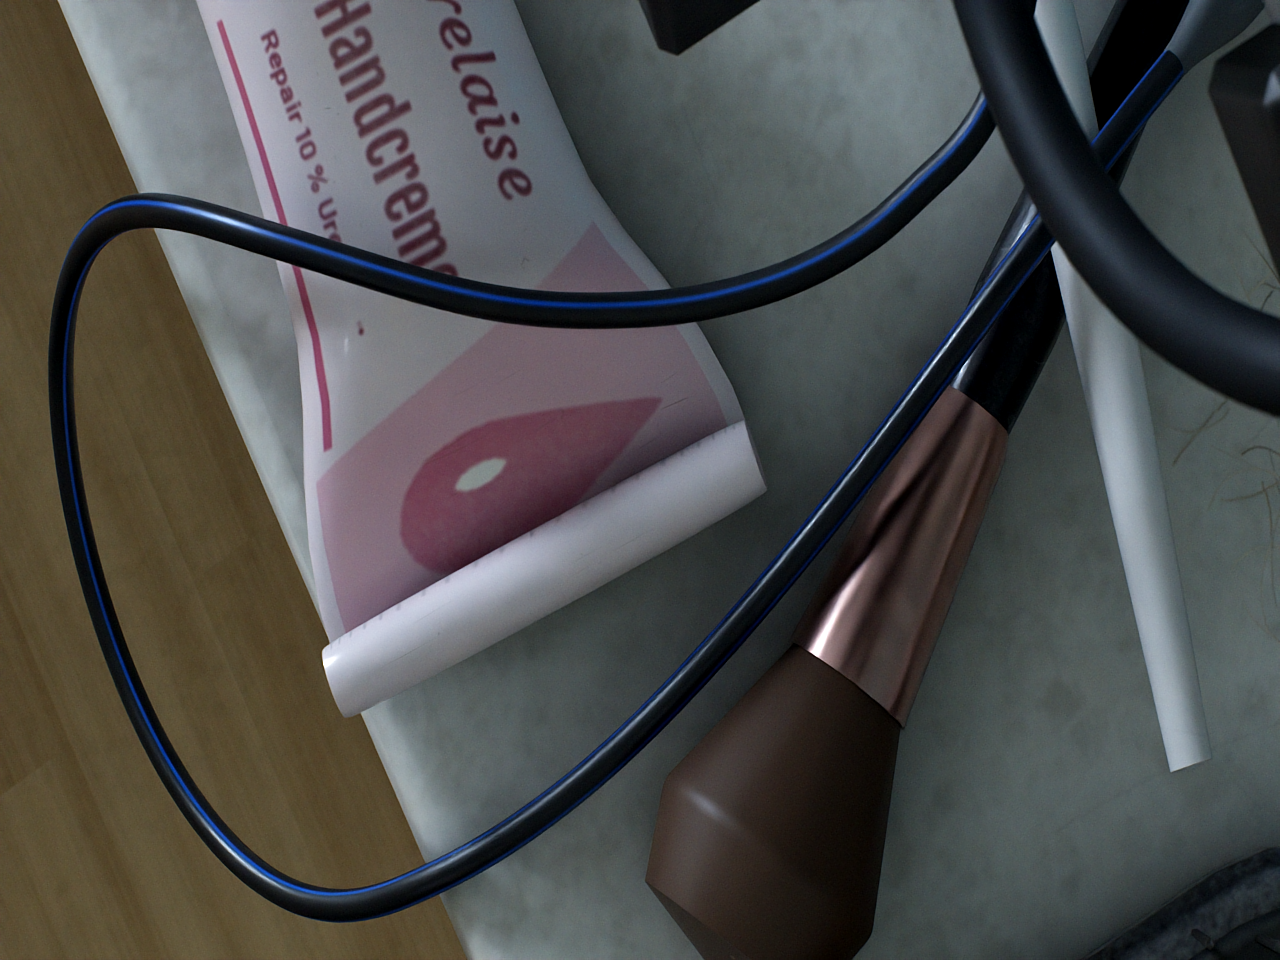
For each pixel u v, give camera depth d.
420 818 0.479
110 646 0.515
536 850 0.478
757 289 0.440
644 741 0.466
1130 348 0.457
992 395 0.465
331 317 0.456
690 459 0.461
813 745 0.454
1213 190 0.480
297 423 0.480
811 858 0.450
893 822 0.478
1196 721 0.453
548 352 0.460
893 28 0.481
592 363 0.463
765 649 0.479
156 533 1.240
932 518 0.461
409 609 0.465
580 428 0.466
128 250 1.243
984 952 0.477
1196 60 0.462
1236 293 0.480
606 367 0.463
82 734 1.238
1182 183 0.480
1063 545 0.479
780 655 0.479
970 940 0.477
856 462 0.458
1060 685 0.478
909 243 0.480
